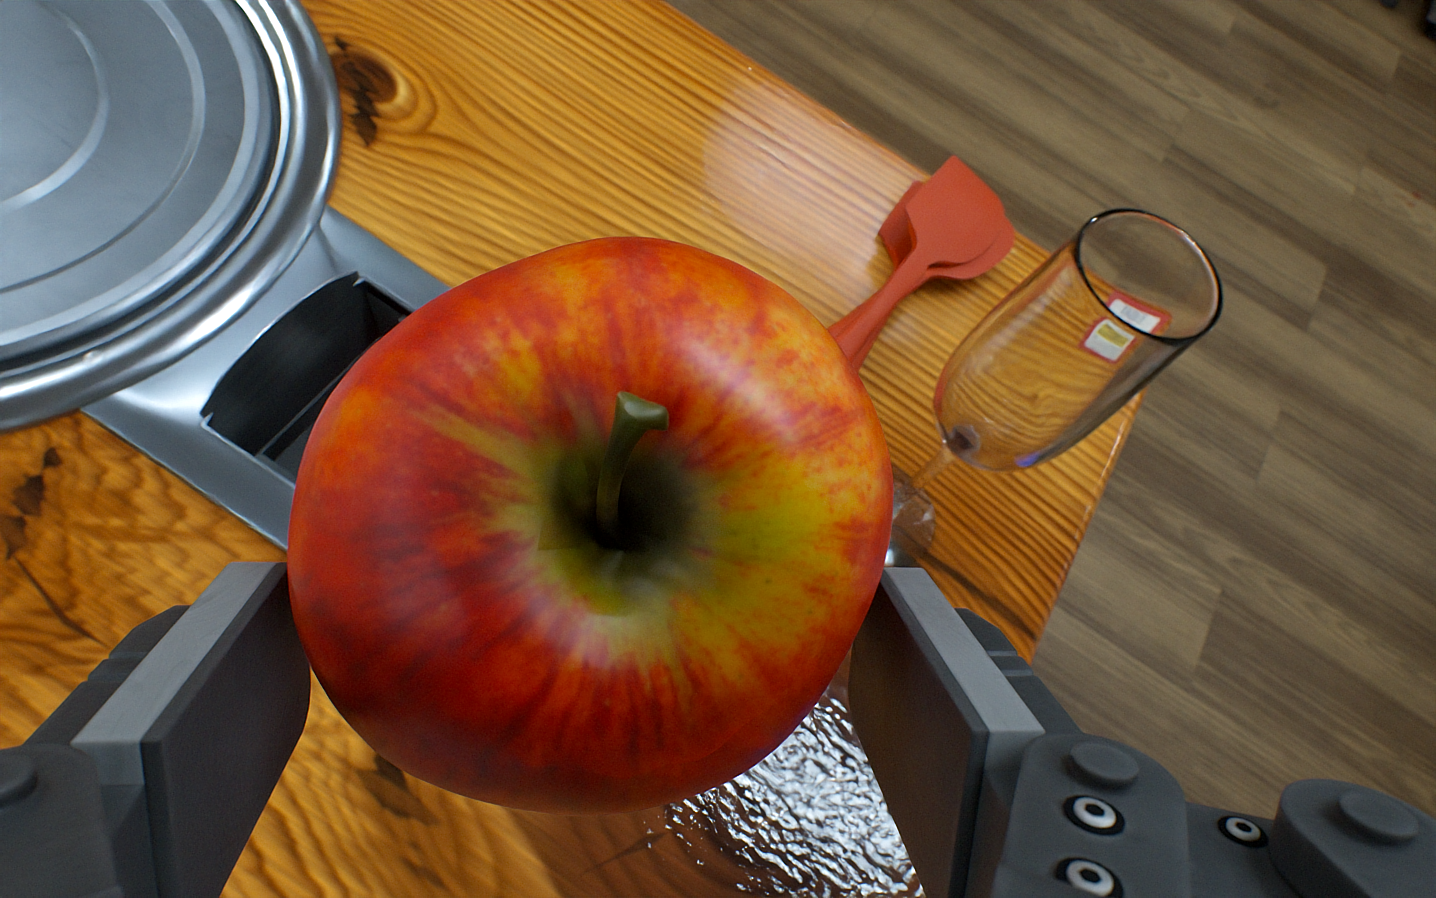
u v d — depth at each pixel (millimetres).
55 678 384
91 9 519
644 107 588
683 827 415
